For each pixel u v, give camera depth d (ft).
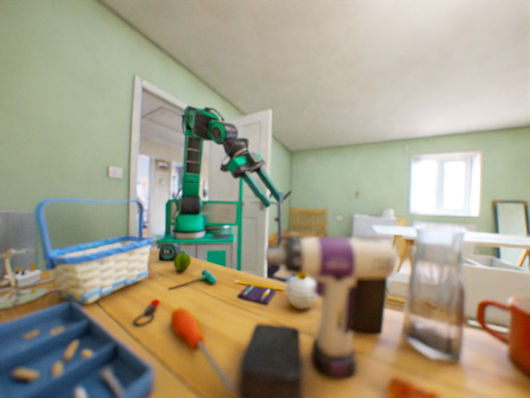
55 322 0.916
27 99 2.847
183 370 0.707
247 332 0.954
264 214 5.653
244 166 1.618
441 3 3.451
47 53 3.007
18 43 2.715
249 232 5.949
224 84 6.426
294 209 14.337
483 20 3.701
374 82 5.993
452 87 5.944
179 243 2.791
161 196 12.680
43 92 3.003
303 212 13.966
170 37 4.497
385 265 0.673
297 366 0.603
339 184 12.803
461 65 4.981
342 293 0.711
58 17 3.087
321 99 7.193
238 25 4.168
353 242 0.728
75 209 3.476
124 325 0.948
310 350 0.840
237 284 1.543
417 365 0.754
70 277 1.021
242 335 0.929
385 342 0.894
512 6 3.379
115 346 0.728
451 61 4.871
